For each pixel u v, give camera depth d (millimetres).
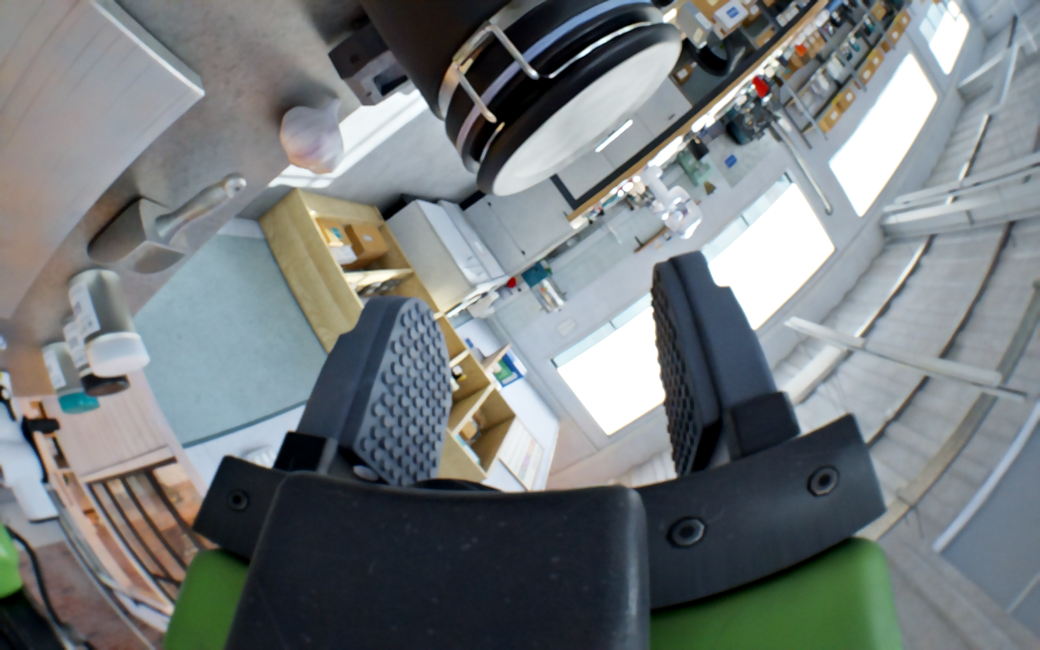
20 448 156
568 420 4309
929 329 1893
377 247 2913
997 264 1437
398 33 187
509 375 3656
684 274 80
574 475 4122
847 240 4076
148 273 321
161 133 265
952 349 1433
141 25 190
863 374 2340
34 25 113
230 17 238
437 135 2913
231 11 235
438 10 168
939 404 1138
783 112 4637
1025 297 857
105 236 270
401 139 2647
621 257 4689
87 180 210
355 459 59
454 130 178
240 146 345
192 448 898
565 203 4375
